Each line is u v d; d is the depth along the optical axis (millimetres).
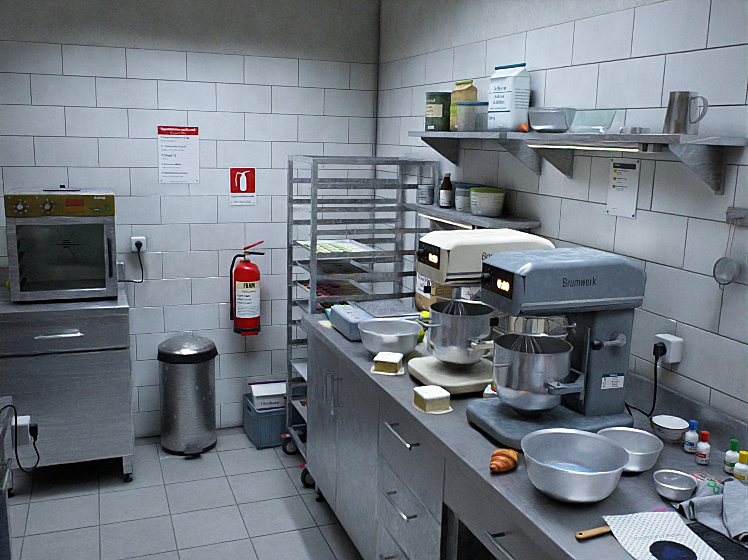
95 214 3298
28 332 3198
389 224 4078
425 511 2129
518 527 1644
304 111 4029
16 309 3182
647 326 2179
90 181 3699
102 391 3364
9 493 3349
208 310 4048
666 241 2091
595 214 2385
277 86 3950
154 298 3928
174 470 3666
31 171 3592
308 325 3138
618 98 2255
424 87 3571
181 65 3751
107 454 3428
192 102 3806
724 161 1879
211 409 3888
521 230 2743
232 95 3873
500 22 2890
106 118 3670
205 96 3824
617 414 2019
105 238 3333
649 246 2157
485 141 3037
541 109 2326
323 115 4075
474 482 1771
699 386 1996
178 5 3694
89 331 3292
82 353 3298
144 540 3029
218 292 4049
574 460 1747
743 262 1841
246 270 3917
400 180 3836
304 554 2965
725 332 1904
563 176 2540
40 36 3496
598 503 1618
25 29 3467
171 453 3841
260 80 3911
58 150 3618
